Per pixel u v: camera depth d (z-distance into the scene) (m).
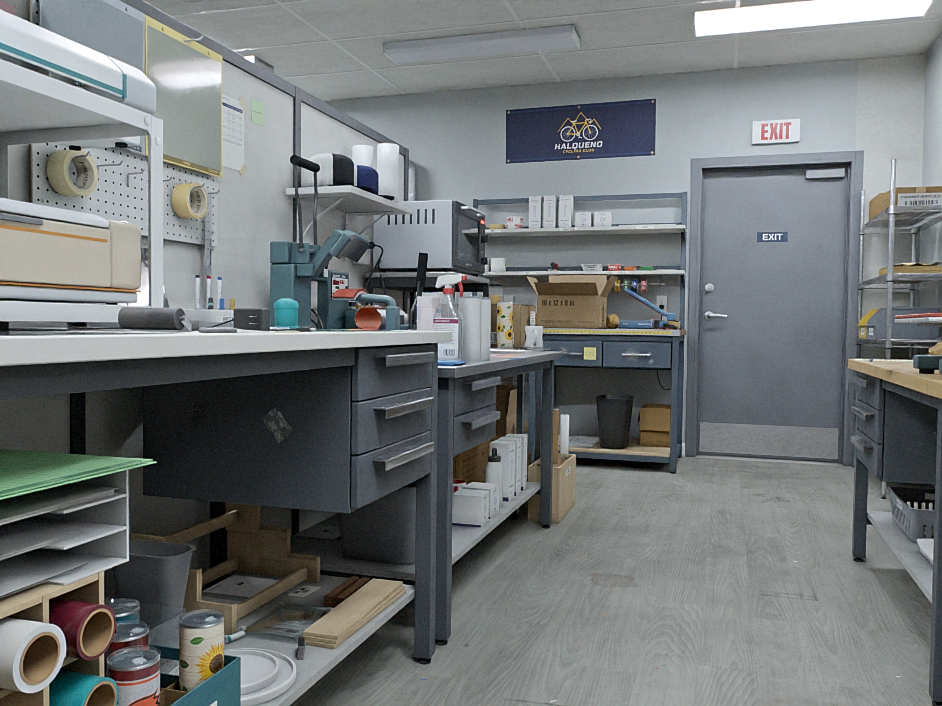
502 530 3.618
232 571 2.329
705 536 3.558
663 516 3.923
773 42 5.046
